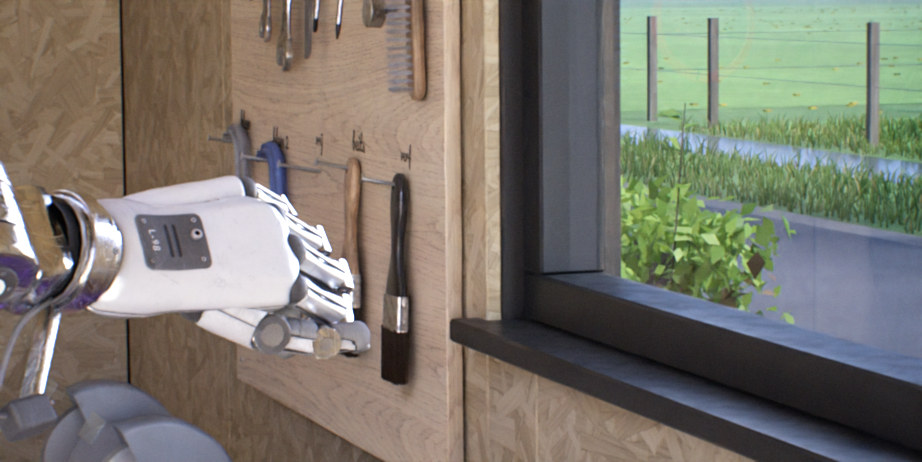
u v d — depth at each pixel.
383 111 2.852
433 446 2.737
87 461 2.942
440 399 2.708
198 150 3.780
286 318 1.475
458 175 2.669
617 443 2.315
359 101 2.936
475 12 2.624
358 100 2.939
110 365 4.292
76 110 4.234
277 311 1.564
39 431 1.367
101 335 4.282
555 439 2.460
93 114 4.244
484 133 2.614
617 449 2.316
